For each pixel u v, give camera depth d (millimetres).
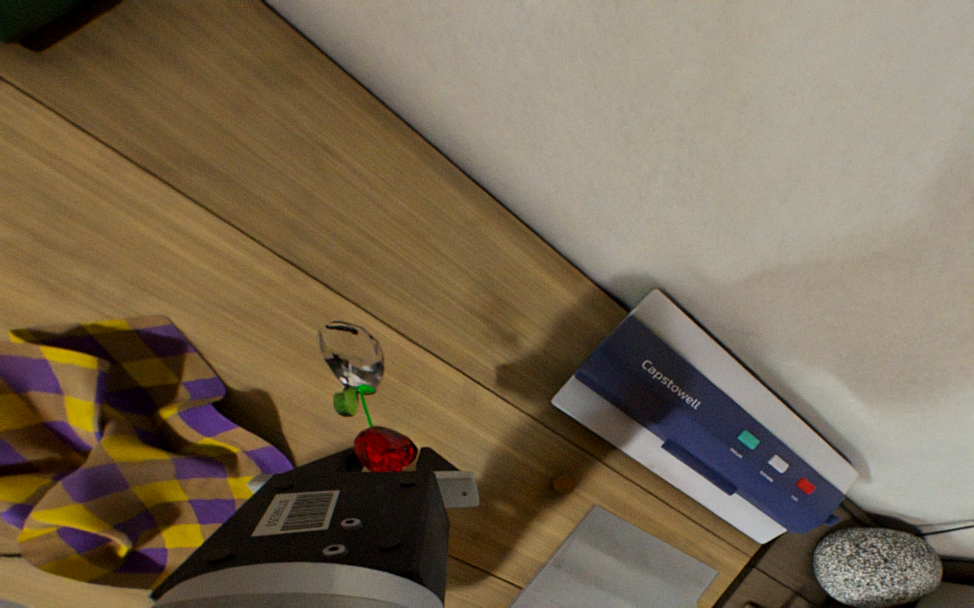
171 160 266
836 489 427
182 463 263
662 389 335
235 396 294
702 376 348
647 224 303
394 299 323
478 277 343
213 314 284
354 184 304
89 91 249
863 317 291
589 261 368
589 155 274
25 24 226
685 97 218
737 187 248
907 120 186
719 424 361
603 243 340
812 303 300
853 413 392
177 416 261
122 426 244
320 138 293
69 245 254
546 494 390
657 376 332
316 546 103
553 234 358
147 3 253
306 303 302
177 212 270
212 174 274
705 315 363
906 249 236
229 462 293
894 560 478
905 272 248
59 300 256
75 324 258
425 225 324
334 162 298
